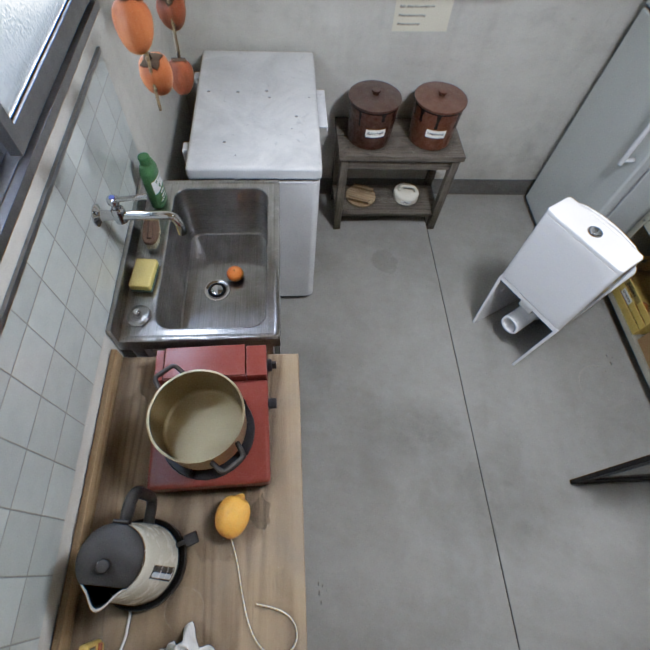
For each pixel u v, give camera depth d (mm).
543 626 1594
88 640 872
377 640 1552
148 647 871
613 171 1909
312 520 1737
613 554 1722
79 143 973
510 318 2001
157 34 1603
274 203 1420
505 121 2238
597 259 1467
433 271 2373
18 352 742
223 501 959
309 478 1815
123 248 1242
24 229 774
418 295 2291
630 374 2119
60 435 872
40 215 809
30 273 780
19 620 729
